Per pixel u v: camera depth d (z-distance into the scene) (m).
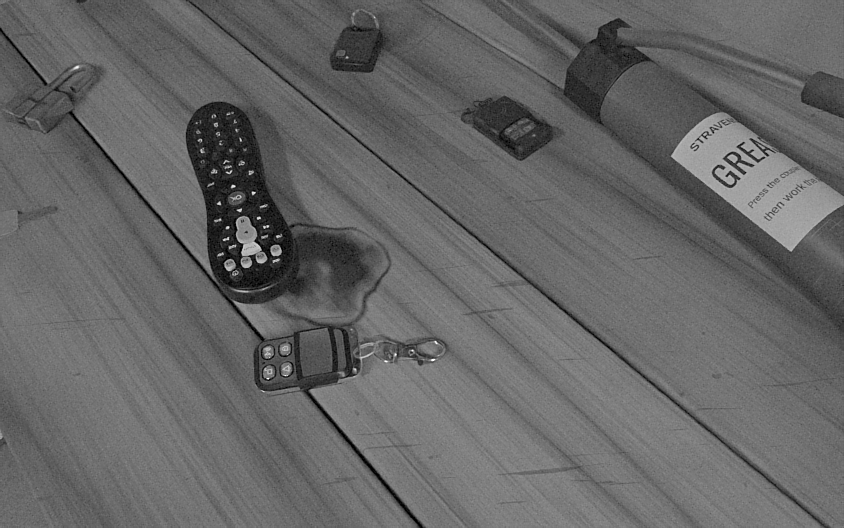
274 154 0.562
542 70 0.600
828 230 0.415
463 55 0.619
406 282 0.480
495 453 0.404
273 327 0.466
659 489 0.386
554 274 0.475
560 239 0.492
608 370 0.430
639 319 0.450
